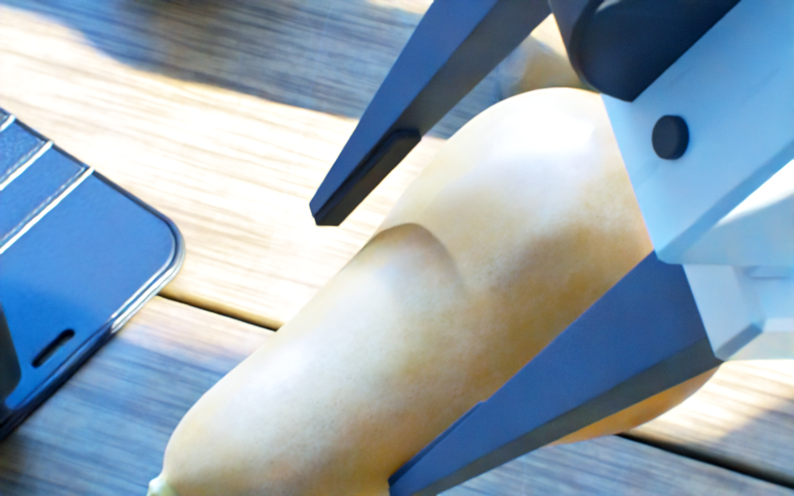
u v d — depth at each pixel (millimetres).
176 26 595
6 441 516
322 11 599
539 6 380
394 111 403
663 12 287
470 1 382
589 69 296
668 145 298
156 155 568
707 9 290
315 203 428
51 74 585
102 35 593
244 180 563
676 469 511
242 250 550
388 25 596
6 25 596
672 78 301
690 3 287
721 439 516
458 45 385
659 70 301
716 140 293
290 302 540
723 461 515
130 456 514
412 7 600
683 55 299
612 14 284
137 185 562
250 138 572
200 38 593
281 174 564
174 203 559
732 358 324
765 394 524
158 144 570
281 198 560
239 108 578
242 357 530
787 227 303
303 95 580
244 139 571
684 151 298
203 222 555
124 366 529
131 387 525
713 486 509
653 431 518
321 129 573
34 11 599
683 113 299
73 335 534
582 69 295
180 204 559
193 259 548
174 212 557
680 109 299
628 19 287
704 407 522
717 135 293
